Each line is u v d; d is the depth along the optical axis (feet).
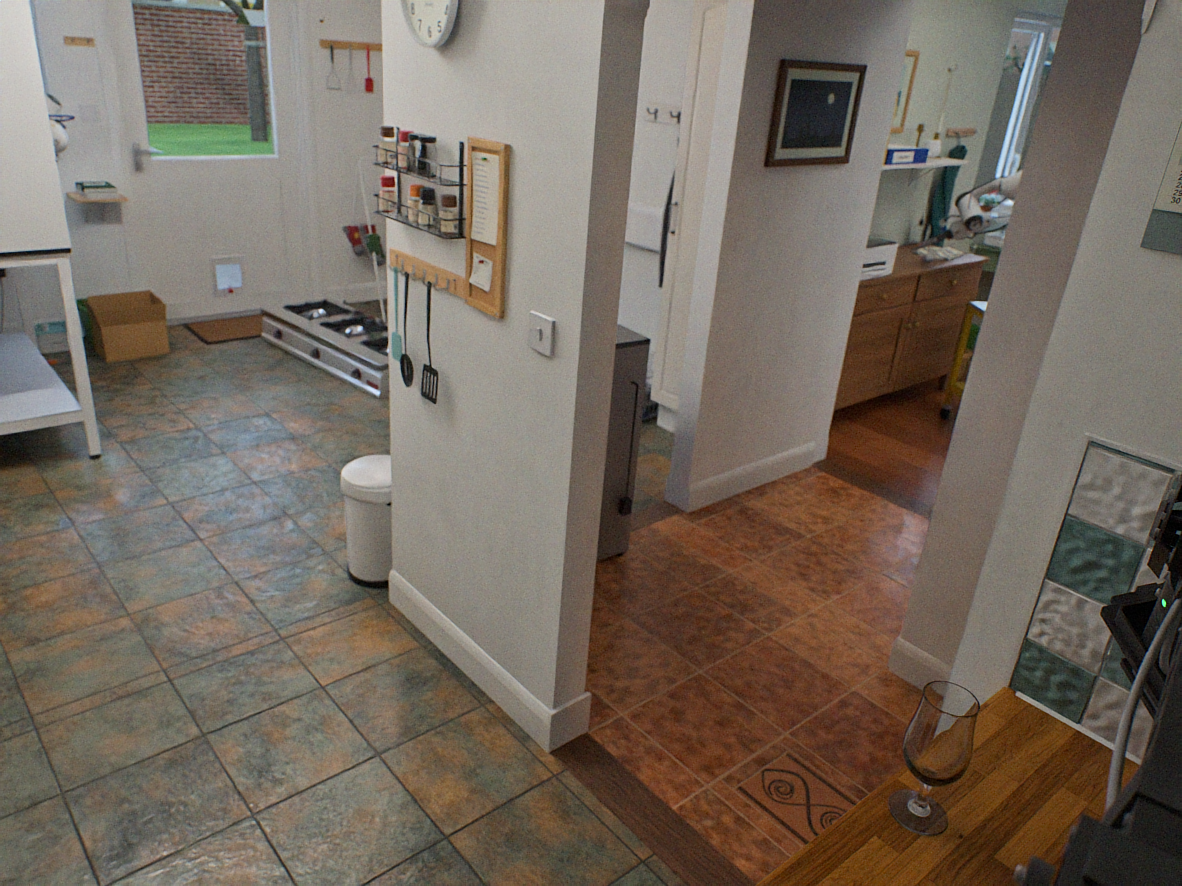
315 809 7.165
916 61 15.240
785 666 9.262
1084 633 4.077
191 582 9.881
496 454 7.596
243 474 12.283
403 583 9.496
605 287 6.399
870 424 15.646
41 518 10.884
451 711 8.295
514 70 6.330
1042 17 17.989
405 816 7.162
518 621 7.907
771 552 11.366
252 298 19.039
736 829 7.279
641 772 7.770
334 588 9.963
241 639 9.041
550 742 7.863
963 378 18.346
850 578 10.931
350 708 8.240
